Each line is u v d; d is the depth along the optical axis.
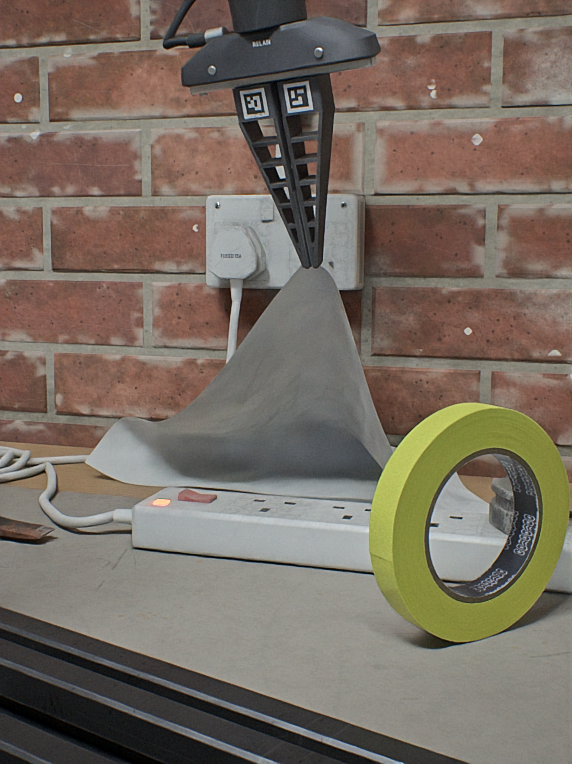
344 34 0.603
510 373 0.888
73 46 0.976
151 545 0.663
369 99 0.895
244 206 0.905
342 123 0.906
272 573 0.624
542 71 0.848
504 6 0.851
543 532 0.535
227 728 0.337
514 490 0.543
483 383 0.899
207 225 0.918
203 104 0.942
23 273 1.024
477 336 0.892
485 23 0.860
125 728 0.352
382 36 0.887
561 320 0.869
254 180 0.936
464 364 0.902
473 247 0.884
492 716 0.434
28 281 1.022
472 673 0.478
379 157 0.898
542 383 0.880
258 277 0.909
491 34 0.858
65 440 1.030
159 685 0.374
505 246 0.876
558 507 0.538
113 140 0.974
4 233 1.022
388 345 0.917
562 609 0.565
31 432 1.041
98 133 0.977
